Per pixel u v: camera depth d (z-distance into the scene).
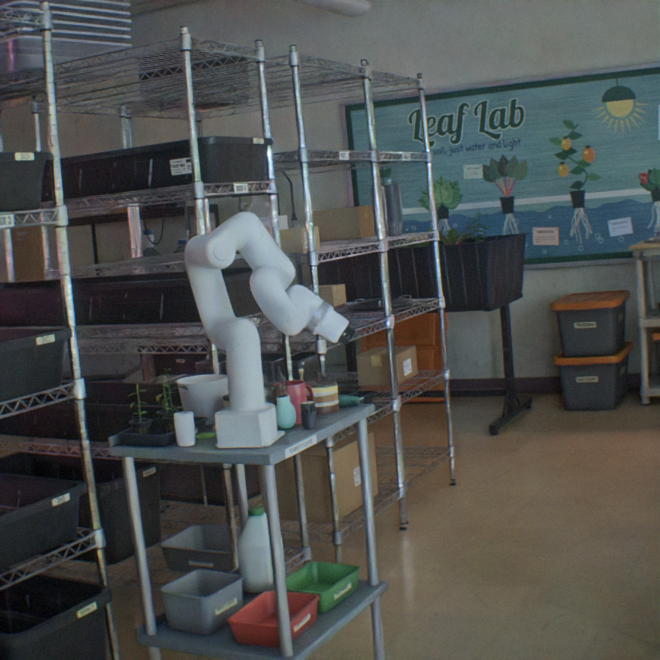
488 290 5.622
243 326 2.358
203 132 7.780
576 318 5.918
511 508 4.208
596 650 2.694
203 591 2.625
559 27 6.446
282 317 2.383
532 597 3.184
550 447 5.161
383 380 4.476
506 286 5.826
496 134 6.687
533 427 5.664
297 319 2.388
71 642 2.290
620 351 5.913
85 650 2.334
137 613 3.389
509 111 6.634
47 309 3.385
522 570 3.451
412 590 3.399
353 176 7.198
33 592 2.553
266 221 4.484
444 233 6.903
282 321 2.389
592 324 5.869
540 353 6.640
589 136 6.388
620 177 6.306
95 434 3.332
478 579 3.424
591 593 3.135
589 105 6.374
